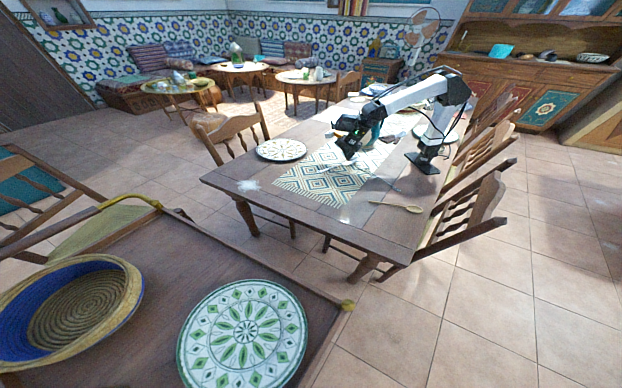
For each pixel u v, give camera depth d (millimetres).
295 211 736
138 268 515
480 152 1115
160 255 542
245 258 540
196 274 506
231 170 906
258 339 405
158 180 1878
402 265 600
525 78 2300
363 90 1709
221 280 497
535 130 2631
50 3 2346
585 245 1444
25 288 418
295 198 785
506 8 2082
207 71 3368
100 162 2067
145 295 469
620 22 1859
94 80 2833
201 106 3017
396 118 1343
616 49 2121
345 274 1259
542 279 1258
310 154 1013
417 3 2570
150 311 445
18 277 1212
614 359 977
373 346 998
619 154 2333
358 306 1128
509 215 1639
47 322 418
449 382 907
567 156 2302
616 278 1271
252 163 948
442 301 1155
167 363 382
